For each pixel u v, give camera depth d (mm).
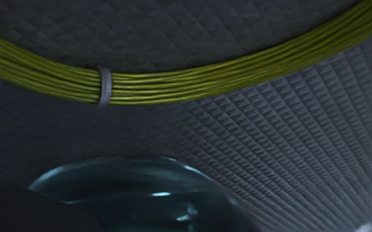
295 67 151
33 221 102
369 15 136
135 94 151
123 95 150
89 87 145
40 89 140
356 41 143
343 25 140
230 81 153
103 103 147
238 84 154
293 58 148
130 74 151
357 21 137
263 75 153
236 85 155
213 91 156
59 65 143
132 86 149
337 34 141
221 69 153
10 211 100
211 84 153
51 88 141
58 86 142
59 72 141
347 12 139
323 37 143
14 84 140
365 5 135
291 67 151
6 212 99
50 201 106
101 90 145
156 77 152
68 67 144
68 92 143
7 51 131
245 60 153
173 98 154
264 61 150
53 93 142
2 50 130
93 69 151
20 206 102
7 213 99
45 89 141
